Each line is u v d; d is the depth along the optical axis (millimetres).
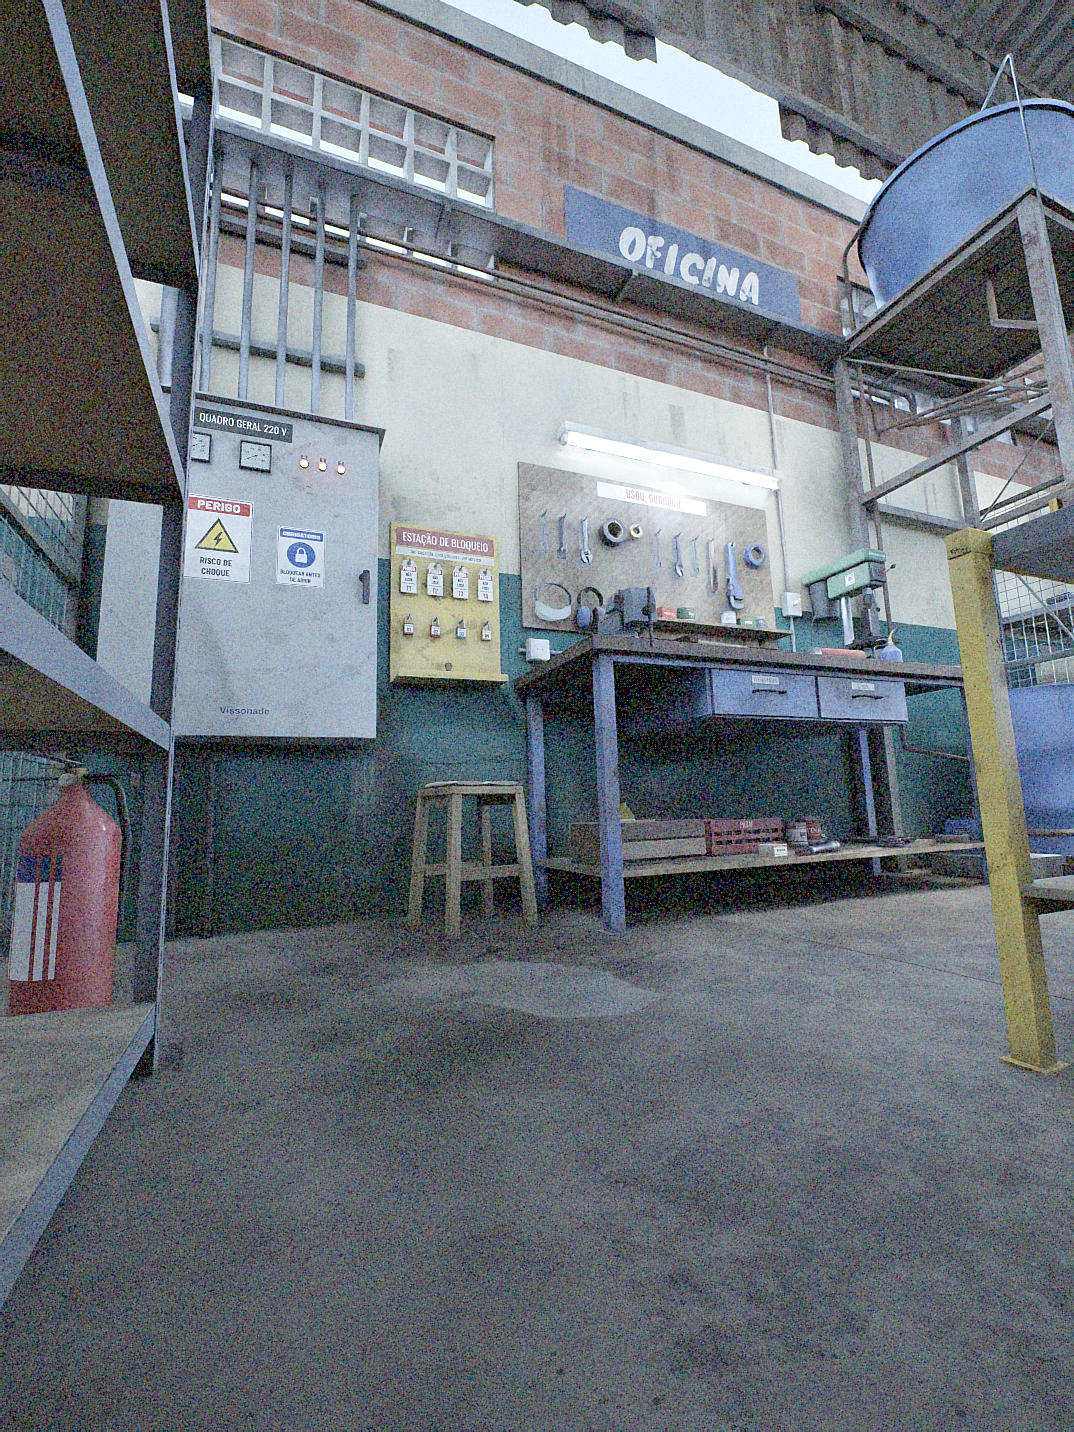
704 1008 1151
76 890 1050
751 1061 907
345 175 2439
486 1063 931
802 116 4388
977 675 932
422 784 2352
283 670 1995
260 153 2344
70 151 520
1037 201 2626
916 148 4913
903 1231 537
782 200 3711
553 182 3050
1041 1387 387
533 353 2835
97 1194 624
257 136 2309
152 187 976
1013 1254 503
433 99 2851
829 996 1195
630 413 2999
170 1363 425
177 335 1118
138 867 1967
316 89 2654
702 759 2861
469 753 2441
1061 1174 607
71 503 2043
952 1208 564
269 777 2153
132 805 1986
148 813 994
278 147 2335
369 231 2555
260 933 2020
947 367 3687
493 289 2821
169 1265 521
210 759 2034
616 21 3807
